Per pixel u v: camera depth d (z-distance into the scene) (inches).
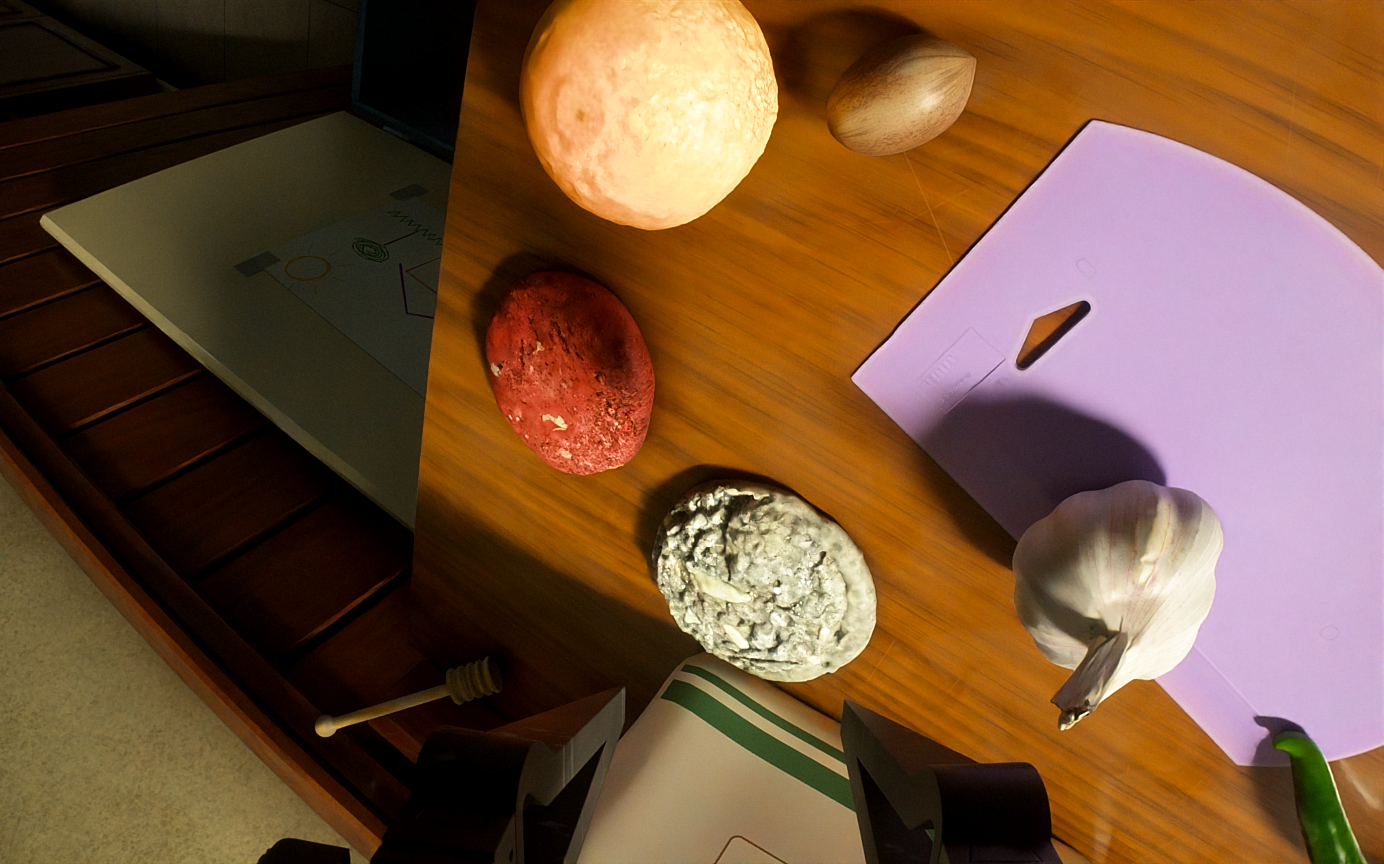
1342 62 5.91
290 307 27.87
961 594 10.34
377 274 30.26
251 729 16.75
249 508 22.47
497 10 10.18
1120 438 8.34
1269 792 9.06
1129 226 7.42
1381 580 7.34
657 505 12.52
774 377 10.45
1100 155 7.32
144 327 27.49
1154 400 7.98
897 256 8.92
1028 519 9.35
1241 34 6.25
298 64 63.48
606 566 13.77
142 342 26.56
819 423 10.39
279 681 18.15
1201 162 6.86
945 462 9.64
